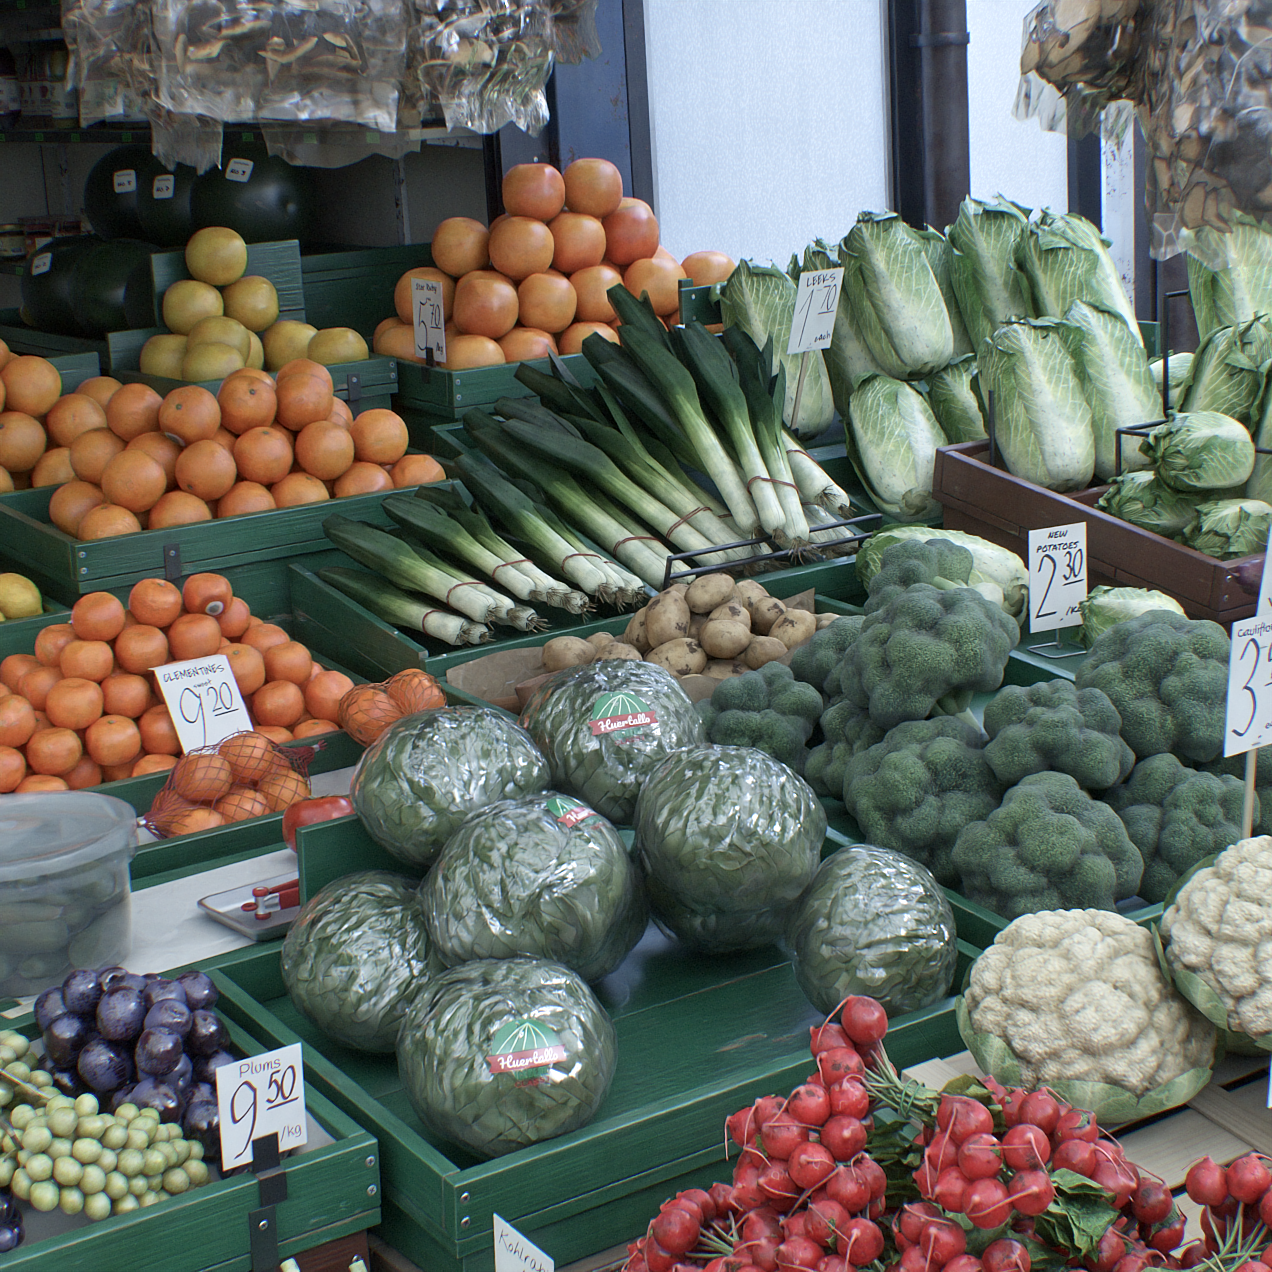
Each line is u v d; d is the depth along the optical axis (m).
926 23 4.450
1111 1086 1.834
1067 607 3.016
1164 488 3.062
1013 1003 1.876
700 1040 2.137
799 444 3.442
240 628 2.940
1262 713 2.142
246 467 3.227
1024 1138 1.463
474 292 3.659
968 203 3.750
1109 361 3.364
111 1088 1.944
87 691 2.734
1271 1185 1.525
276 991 2.215
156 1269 1.782
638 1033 2.150
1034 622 2.999
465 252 3.788
